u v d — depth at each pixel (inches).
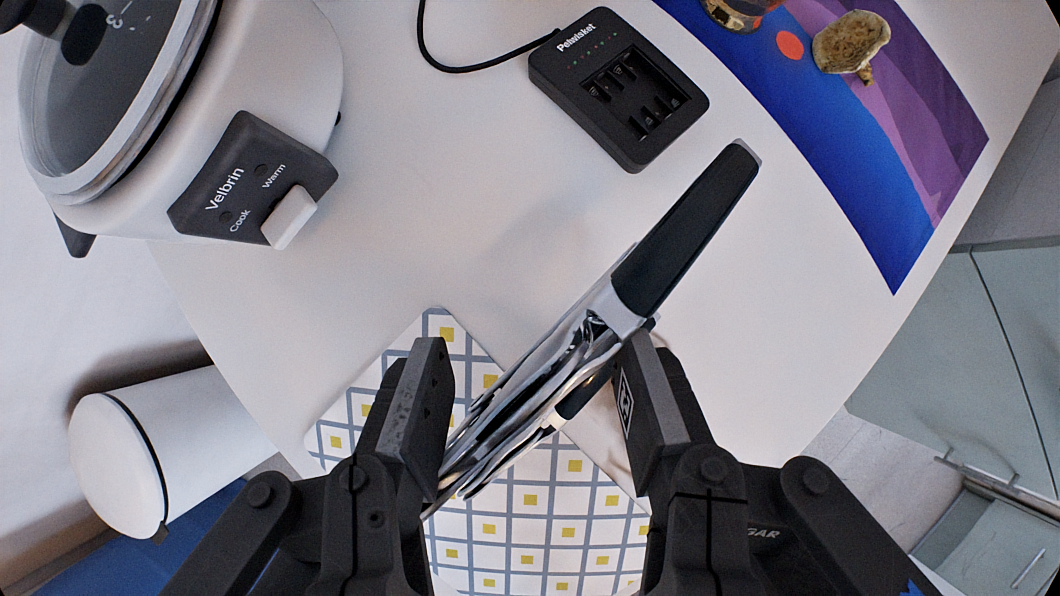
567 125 9.12
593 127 8.40
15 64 5.40
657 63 8.00
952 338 13.96
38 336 11.29
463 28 9.09
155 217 5.06
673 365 3.14
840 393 9.09
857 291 8.95
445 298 9.40
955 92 8.35
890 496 37.66
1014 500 29.18
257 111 5.44
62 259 10.59
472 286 9.36
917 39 8.34
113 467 14.04
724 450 2.12
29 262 9.20
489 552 9.54
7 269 8.45
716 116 8.95
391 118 9.27
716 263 9.12
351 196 9.39
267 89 5.40
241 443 23.59
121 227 4.71
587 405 9.38
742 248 9.07
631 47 8.08
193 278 9.70
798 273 9.03
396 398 2.80
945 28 8.27
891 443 37.40
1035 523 24.86
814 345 9.08
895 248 8.78
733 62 8.81
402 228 9.37
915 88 8.46
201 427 20.06
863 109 8.65
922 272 8.80
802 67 8.70
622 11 8.90
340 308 9.52
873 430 37.47
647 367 2.94
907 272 8.78
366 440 2.62
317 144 7.66
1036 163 9.24
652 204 9.12
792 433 9.20
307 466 9.77
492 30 9.07
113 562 20.16
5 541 15.40
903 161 8.63
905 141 8.59
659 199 9.11
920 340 16.54
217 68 4.32
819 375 9.10
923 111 8.49
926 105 8.47
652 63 8.08
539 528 9.45
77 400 15.04
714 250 9.11
